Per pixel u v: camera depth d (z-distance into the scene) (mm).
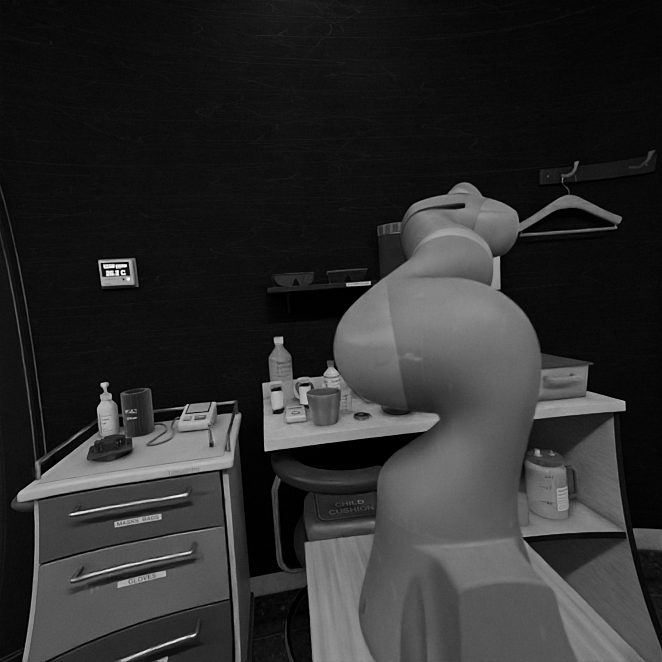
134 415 1247
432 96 1546
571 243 1683
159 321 1461
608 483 1295
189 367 1490
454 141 1574
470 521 428
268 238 1496
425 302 433
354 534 1125
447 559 416
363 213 1542
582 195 1672
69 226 1393
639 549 1829
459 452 432
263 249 1496
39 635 997
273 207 1489
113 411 1290
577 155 1654
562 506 1309
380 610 481
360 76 1500
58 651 1006
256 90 1449
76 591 1000
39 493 964
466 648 382
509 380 407
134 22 1380
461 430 431
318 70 1476
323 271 1537
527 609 384
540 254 1667
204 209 1453
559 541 1538
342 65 1487
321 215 1519
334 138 1503
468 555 416
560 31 1598
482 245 613
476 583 381
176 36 1399
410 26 1513
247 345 1516
